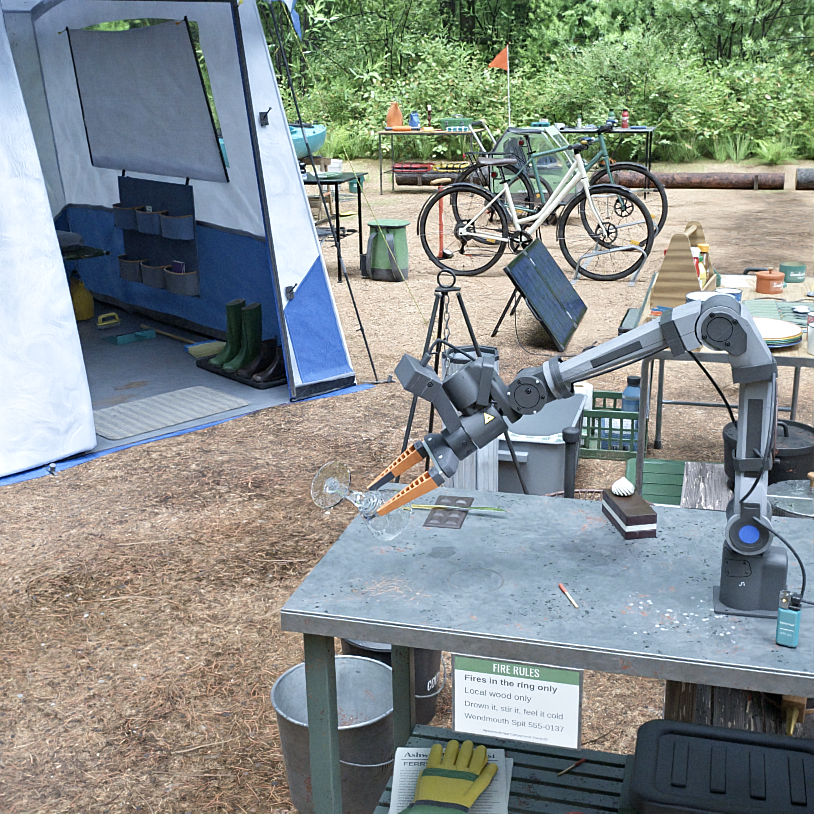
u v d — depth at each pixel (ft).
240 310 18.446
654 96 43.659
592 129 39.053
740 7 46.223
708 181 41.427
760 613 4.896
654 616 4.924
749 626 4.819
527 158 45.506
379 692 7.802
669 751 5.880
